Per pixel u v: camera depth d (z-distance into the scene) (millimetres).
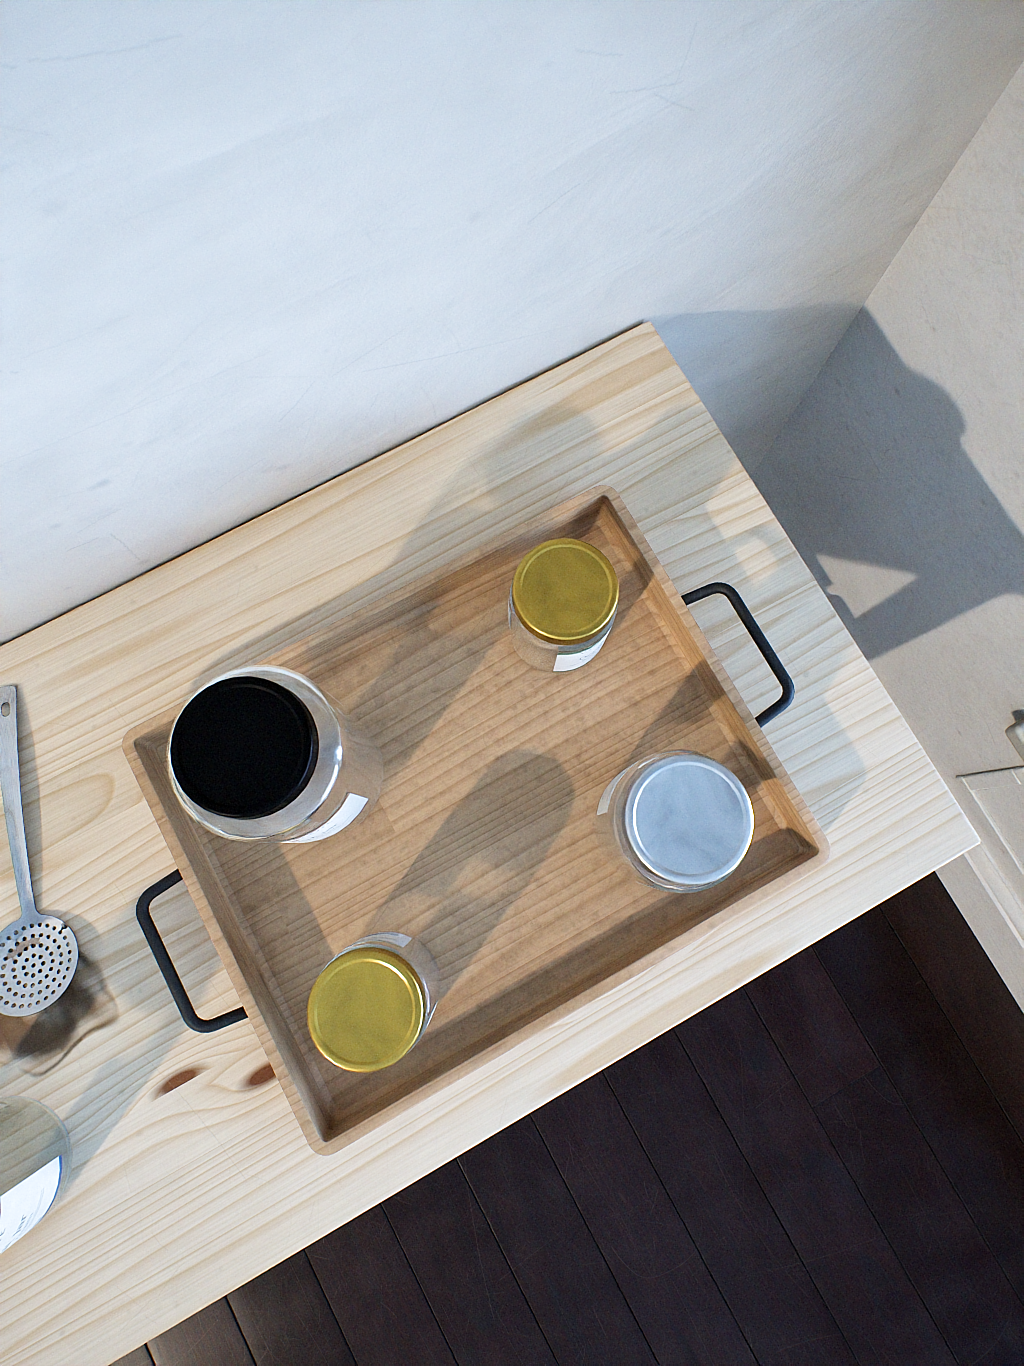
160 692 632
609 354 686
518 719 623
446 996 587
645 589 639
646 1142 1321
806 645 644
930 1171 1318
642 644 634
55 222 357
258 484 625
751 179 592
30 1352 552
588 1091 1333
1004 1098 1338
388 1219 1298
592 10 398
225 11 316
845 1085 1339
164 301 425
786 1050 1348
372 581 649
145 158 352
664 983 598
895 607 1155
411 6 351
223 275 429
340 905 598
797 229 691
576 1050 590
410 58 372
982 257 751
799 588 652
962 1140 1327
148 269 403
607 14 404
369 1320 1272
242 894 598
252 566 650
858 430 1036
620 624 637
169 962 553
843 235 743
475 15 369
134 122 336
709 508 663
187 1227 567
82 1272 561
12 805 607
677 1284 1285
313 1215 569
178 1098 581
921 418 924
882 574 1144
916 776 627
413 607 630
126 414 485
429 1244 1291
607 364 684
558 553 541
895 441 983
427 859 604
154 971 596
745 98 511
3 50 290
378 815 609
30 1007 576
